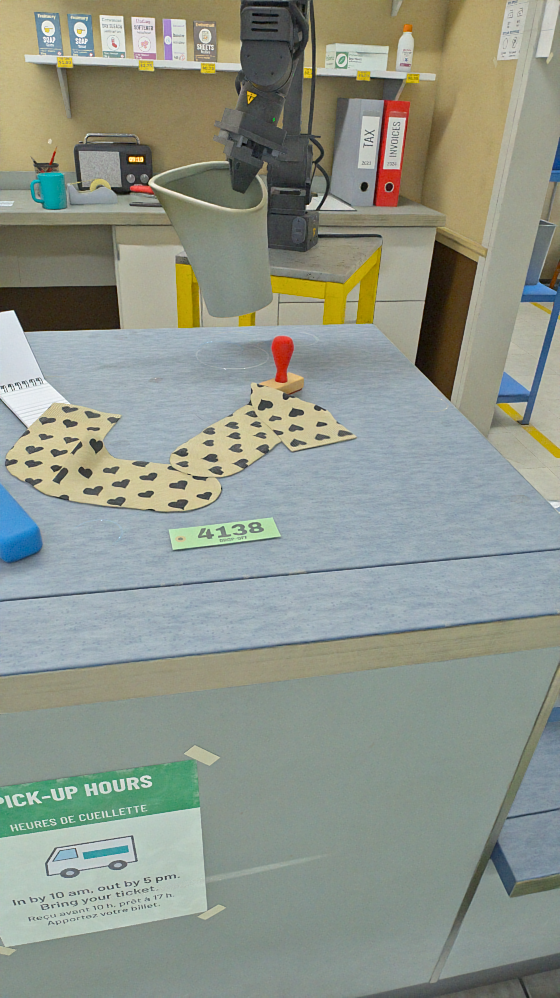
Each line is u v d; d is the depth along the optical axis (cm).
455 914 83.9
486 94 200.7
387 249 217.5
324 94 228.0
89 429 68.3
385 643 45.2
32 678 40.8
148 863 63.5
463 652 47.3
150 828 60.3
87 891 64.3
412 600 47.6
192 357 87.8
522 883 71.4
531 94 179.7
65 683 41.6
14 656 41.6
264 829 64.1
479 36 202.1
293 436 68.5
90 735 51.8
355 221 208.0
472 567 51.2
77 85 213.2
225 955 77.9
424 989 100.3
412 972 92.3
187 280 124.8
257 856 66.6
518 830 76.2
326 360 88.7
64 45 206.7
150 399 75.8
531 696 60.2
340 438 68.7
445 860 75.0
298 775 60.1
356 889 74.8
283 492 59.6
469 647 47.2
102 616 45.0
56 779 53.9
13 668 40.7
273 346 74.7
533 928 91.8
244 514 56.3
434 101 235.8
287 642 43.7
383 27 220.2
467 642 46.8
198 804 59.6
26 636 43.1
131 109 219.7
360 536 54.2
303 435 68.9
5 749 50.8
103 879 63.6
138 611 45.6
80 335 93.7
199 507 56.7
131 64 193.3
